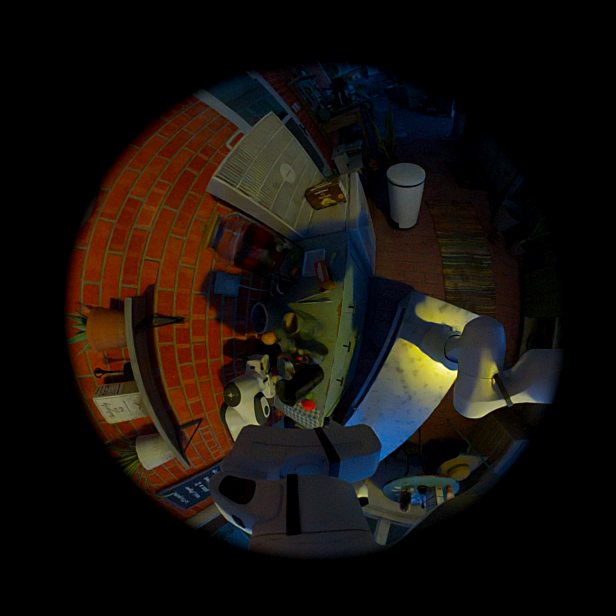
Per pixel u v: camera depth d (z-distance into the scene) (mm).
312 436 124
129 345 106
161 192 143
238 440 94
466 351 158
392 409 492
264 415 280
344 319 571
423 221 882
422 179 435
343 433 129
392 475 558
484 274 572
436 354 317
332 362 486
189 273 335
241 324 577
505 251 389
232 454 71
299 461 79
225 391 254
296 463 78
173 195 185
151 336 225
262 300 678
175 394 276
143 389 118
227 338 516
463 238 663
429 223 849
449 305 396
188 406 315
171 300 289
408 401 456
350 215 483
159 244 211
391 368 526
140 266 171
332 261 494
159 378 232
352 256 588
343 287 475
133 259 144
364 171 1180
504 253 401
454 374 353
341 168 1065
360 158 962
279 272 671
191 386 345
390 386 517
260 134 183
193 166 183
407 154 792
